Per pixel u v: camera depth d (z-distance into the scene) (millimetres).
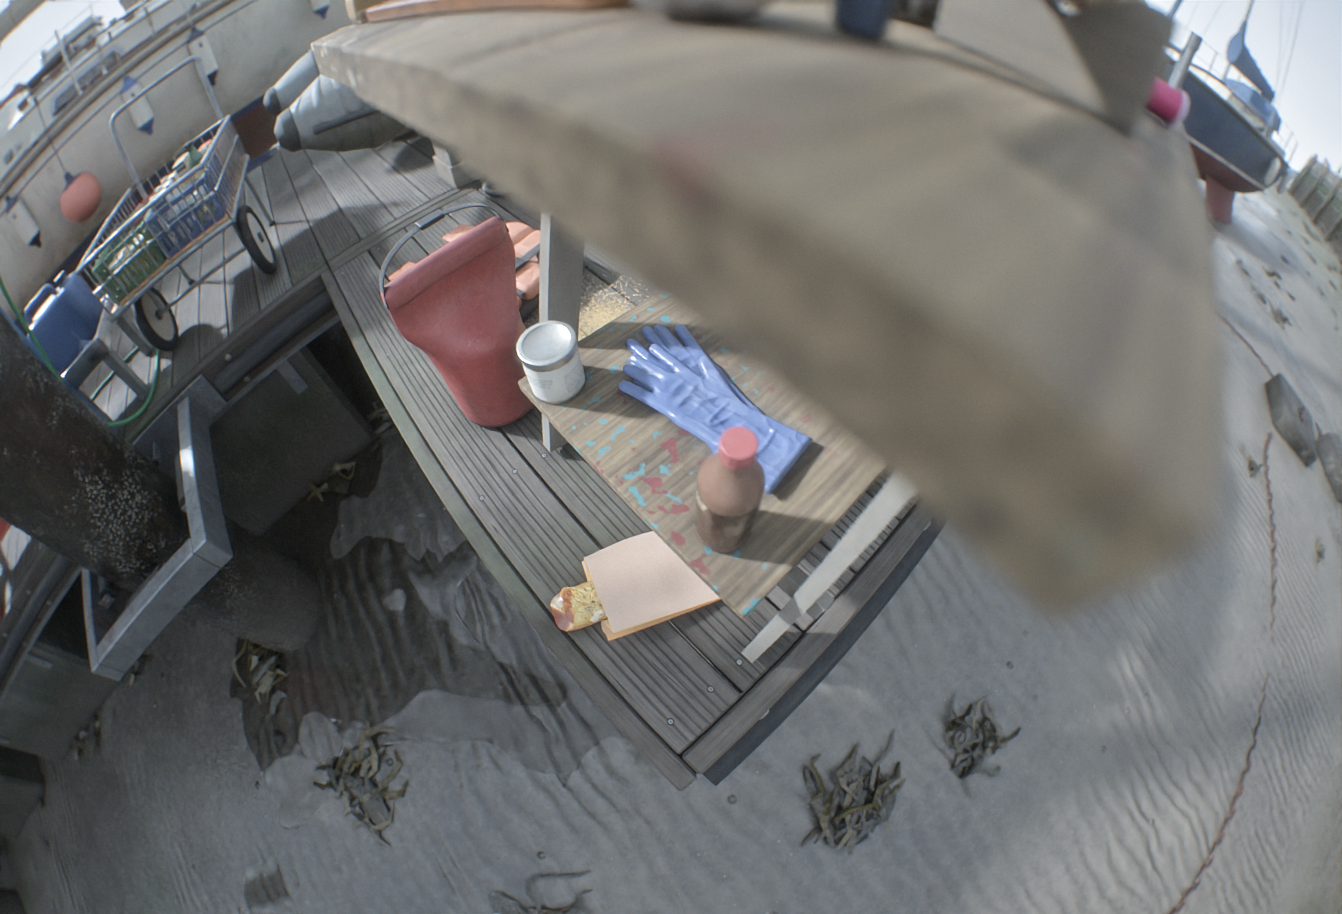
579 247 652
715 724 721
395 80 145
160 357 1118
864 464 655
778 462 631
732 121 75
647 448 657
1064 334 51
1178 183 105
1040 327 51
